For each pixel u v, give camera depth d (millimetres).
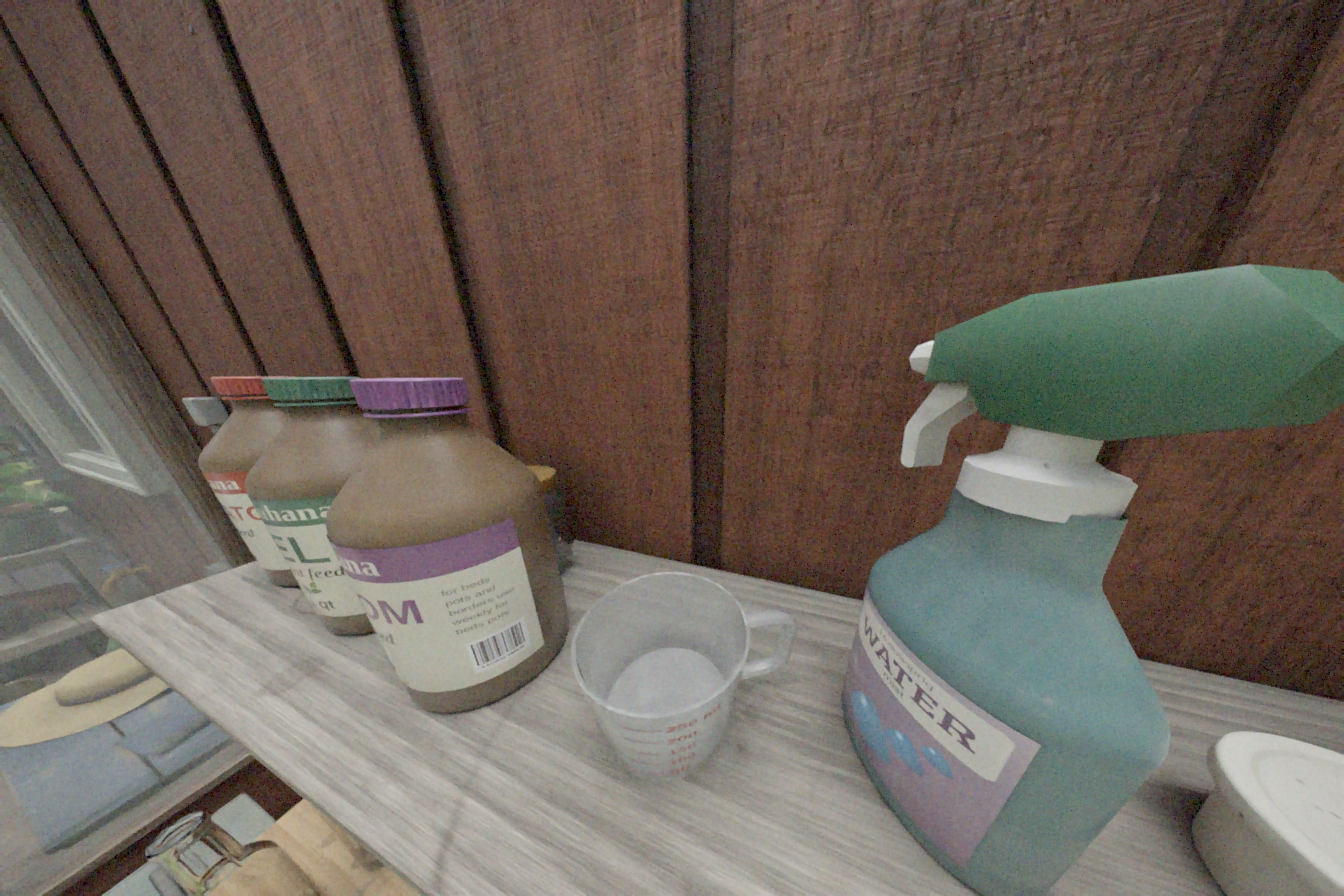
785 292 193
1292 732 153
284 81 263
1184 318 58
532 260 242
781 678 180
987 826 95
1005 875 97
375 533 122
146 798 684
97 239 471
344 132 260
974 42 137
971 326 95
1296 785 102
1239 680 179
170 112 323
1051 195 144
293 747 148
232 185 329
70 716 811
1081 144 137
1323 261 126
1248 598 168
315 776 137
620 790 132
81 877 555
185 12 274
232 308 420
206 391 530
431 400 134
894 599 117
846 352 193
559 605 195
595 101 192
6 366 889
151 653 197
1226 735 115
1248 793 99
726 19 169
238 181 324
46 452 1134
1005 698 84
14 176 453
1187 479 161
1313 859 86
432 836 119
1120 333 66
